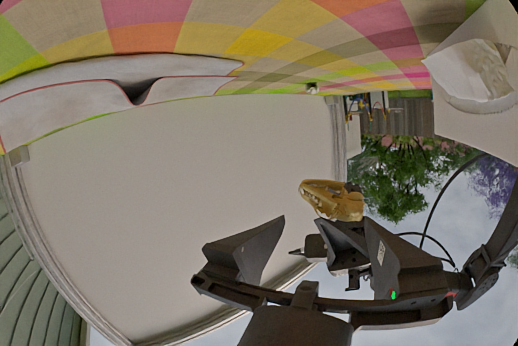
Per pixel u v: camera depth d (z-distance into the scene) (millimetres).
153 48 113
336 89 468
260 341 51
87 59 77
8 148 70
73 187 240
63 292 188
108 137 274
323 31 126
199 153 393
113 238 302
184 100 350
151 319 365
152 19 74
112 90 150
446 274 175
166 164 355
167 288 389
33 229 158
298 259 684
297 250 305
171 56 130
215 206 437
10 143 71
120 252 313
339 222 247
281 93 489
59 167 215
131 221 325
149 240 353
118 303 307
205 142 396
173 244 388
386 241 82
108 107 198
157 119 326
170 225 378
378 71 249
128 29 73
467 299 110
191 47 133
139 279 343
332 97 578
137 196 327
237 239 116
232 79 271
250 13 95
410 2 50
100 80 120
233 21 103
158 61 126
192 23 94
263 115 471
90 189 264
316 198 183
